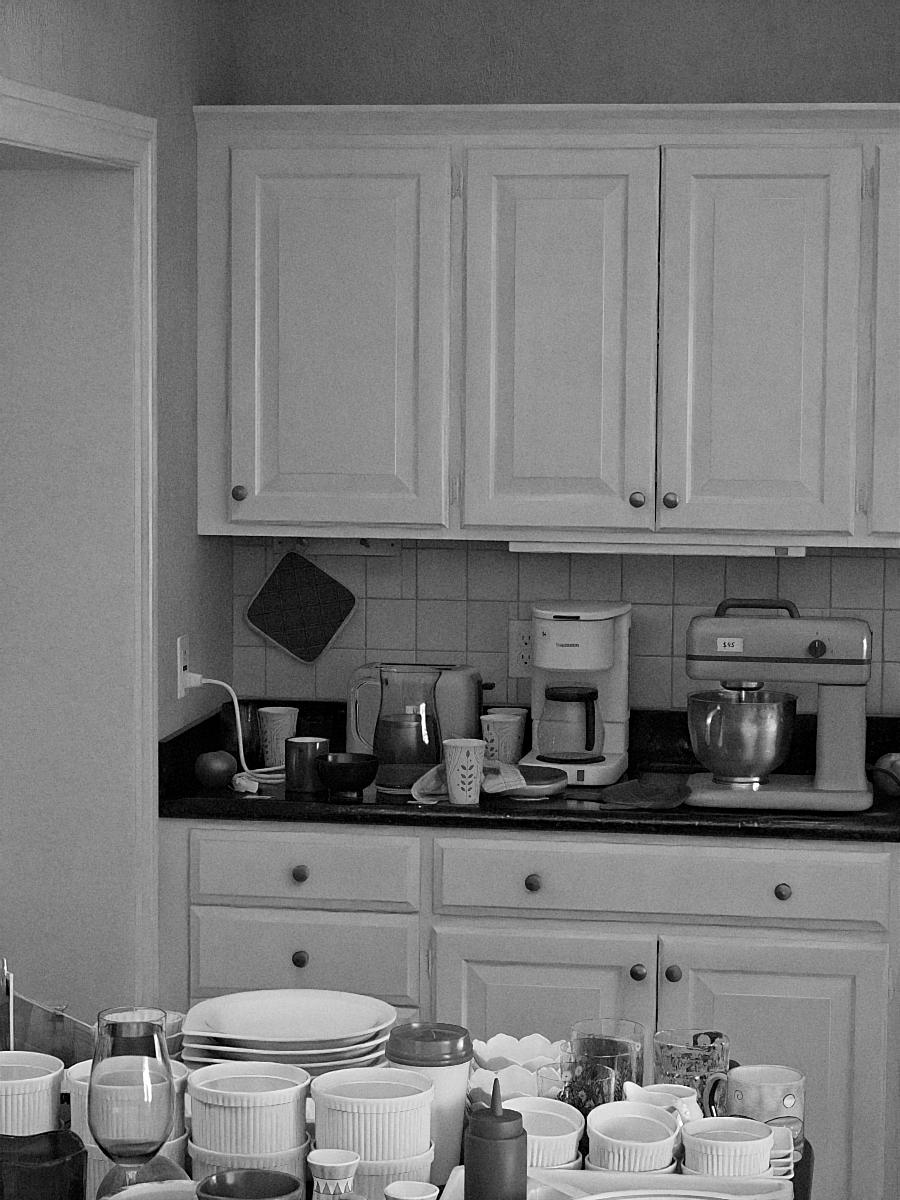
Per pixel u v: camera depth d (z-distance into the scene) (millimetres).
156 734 5220
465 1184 2542
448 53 5726
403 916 5261
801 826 5113
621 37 5672
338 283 5472
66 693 5156
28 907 5204
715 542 5429
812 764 5724
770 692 5355
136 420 5095
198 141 5507
